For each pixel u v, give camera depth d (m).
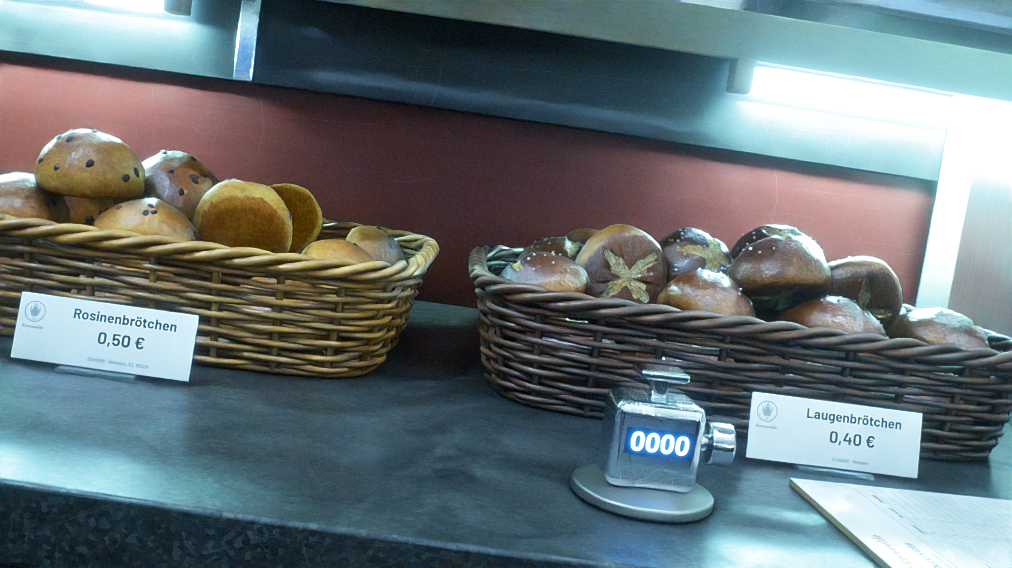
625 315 0.634
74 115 1.092
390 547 0.412
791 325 0.641
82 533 0.411
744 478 0.572
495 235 1.113
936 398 0.694
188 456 0.473
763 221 1.113
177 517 0.410
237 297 0.645
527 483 0.507
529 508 0.470
